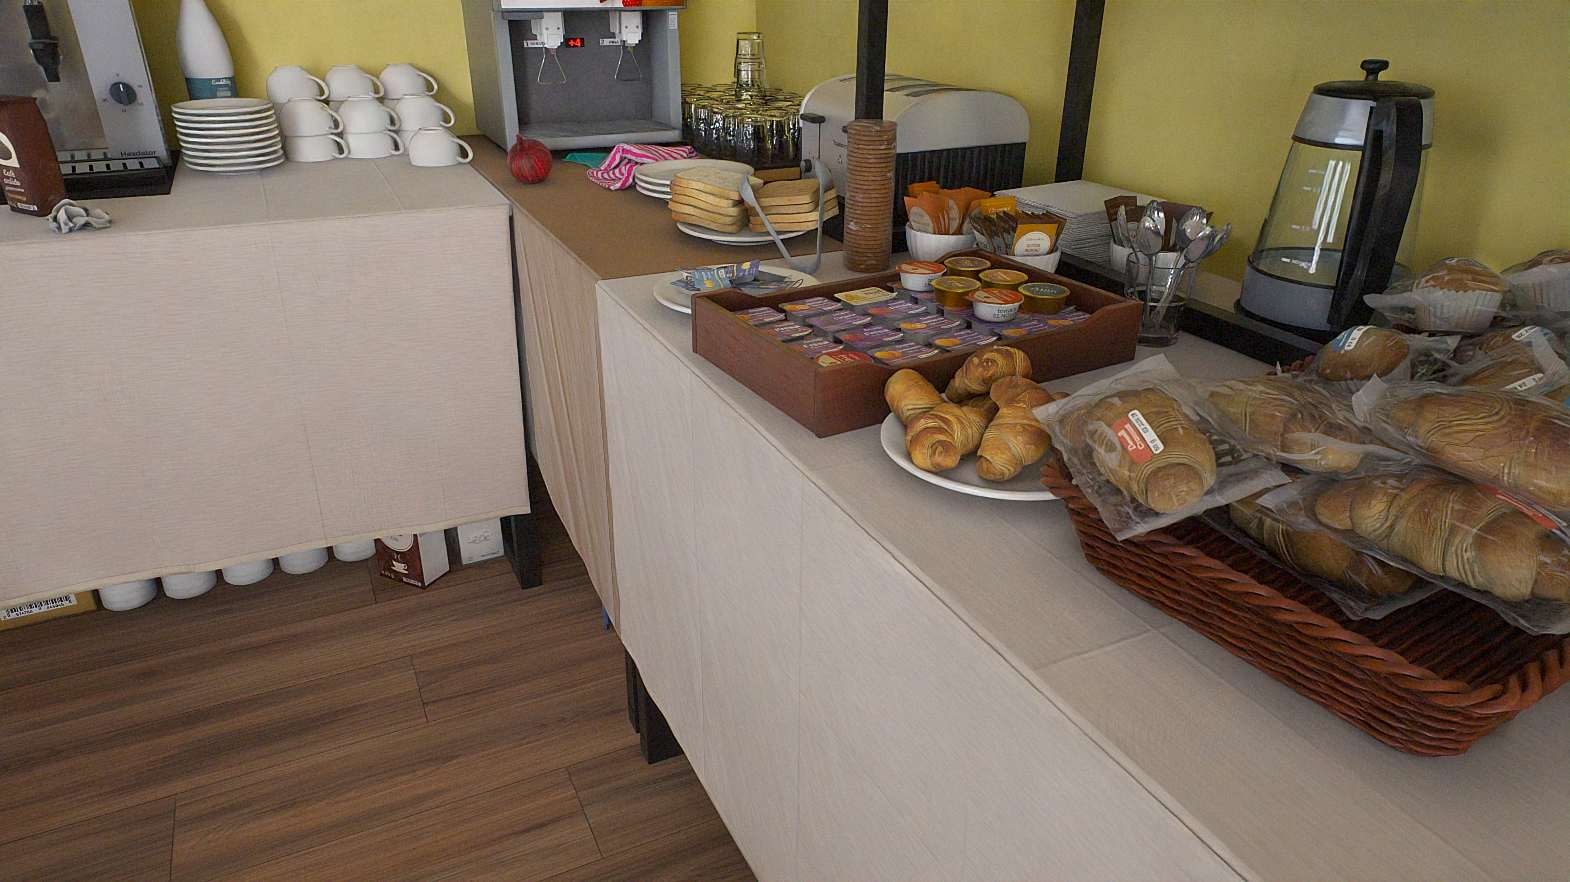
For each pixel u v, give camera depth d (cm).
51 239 147.6
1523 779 53.7
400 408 177.0
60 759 161.4
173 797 154.1
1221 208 137.6
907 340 104.2
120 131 183.0
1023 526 76.2
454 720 168.7
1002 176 161.7
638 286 129.8
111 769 159.4
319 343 167.5
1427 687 49.2
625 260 140.5
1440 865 48.6
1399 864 48.6
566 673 179.5
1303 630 54.0
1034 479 80.5
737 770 114.0
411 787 155.5
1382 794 52.5
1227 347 109.7
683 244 148.3
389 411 176.4
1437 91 110.7
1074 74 147.4
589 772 158.2
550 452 180.3
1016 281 111.2
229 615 195.1
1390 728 54.1
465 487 187.6
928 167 155.2
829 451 87.4
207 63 197.6
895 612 73.9
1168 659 62.1
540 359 174.4
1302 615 54.1
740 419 94.6
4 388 151.8
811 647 88.9
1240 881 48.1
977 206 129.7
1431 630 62.4
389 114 213.9
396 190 179.0
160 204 167.2
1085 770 57.1
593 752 162.1
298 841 146.4
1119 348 105.2
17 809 152.4
